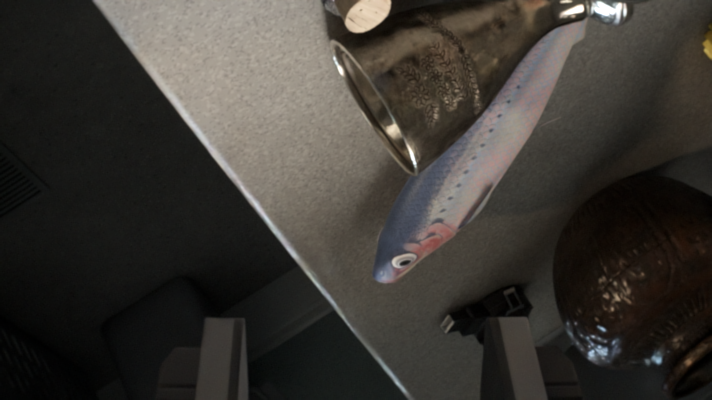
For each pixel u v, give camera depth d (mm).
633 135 793
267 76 560
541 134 730
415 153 537
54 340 2347
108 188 2091
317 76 579
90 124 1947
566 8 564
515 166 743
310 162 629
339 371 2506
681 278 758
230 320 216
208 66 534
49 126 1899
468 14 549
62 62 1812
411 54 532
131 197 2143
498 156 654
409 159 578
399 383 900
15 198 1974
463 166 650
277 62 557
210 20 513
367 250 727
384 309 796
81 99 1893
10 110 1826
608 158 799
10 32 1711
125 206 2153
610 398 1399
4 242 2048
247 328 2570
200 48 523
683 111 805
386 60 530
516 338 215
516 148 659
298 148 615
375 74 527
